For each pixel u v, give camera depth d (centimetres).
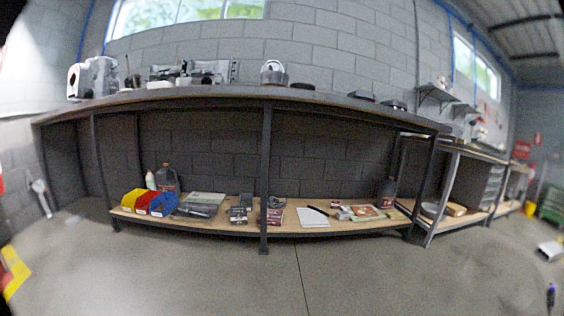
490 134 169.4
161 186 110.1
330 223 109.7
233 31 102.3
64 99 67.5
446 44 123.2
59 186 72.9
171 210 98.2
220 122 122.4
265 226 95.0
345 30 112.7
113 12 64.3
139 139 110.5
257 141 131.4
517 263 58.8
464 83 140.3
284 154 137.0
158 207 94.3
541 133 119.9
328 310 63.2
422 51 124.1
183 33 94.8
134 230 91.3
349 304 66.1
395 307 60.9
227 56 108.2
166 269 70.2
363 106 73.2
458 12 102.5
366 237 124.9
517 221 123.3
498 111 161.0
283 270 88.3
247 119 125.1
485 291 51.5
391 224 109.9
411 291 69.0
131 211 83.9
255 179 139.9
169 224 86.6
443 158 164.4
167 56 98.3
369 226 107.1
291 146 135.9
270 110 77.8
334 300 69.0
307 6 102.9
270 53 112.4
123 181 119.9
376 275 84.6
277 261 95.2
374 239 122.0
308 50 115.3
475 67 130.7
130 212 83.6
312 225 105.2
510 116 173.9
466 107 131.7
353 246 113.6
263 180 87.1
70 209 78.3
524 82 133.9
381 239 121.7
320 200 146.5
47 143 55.3
